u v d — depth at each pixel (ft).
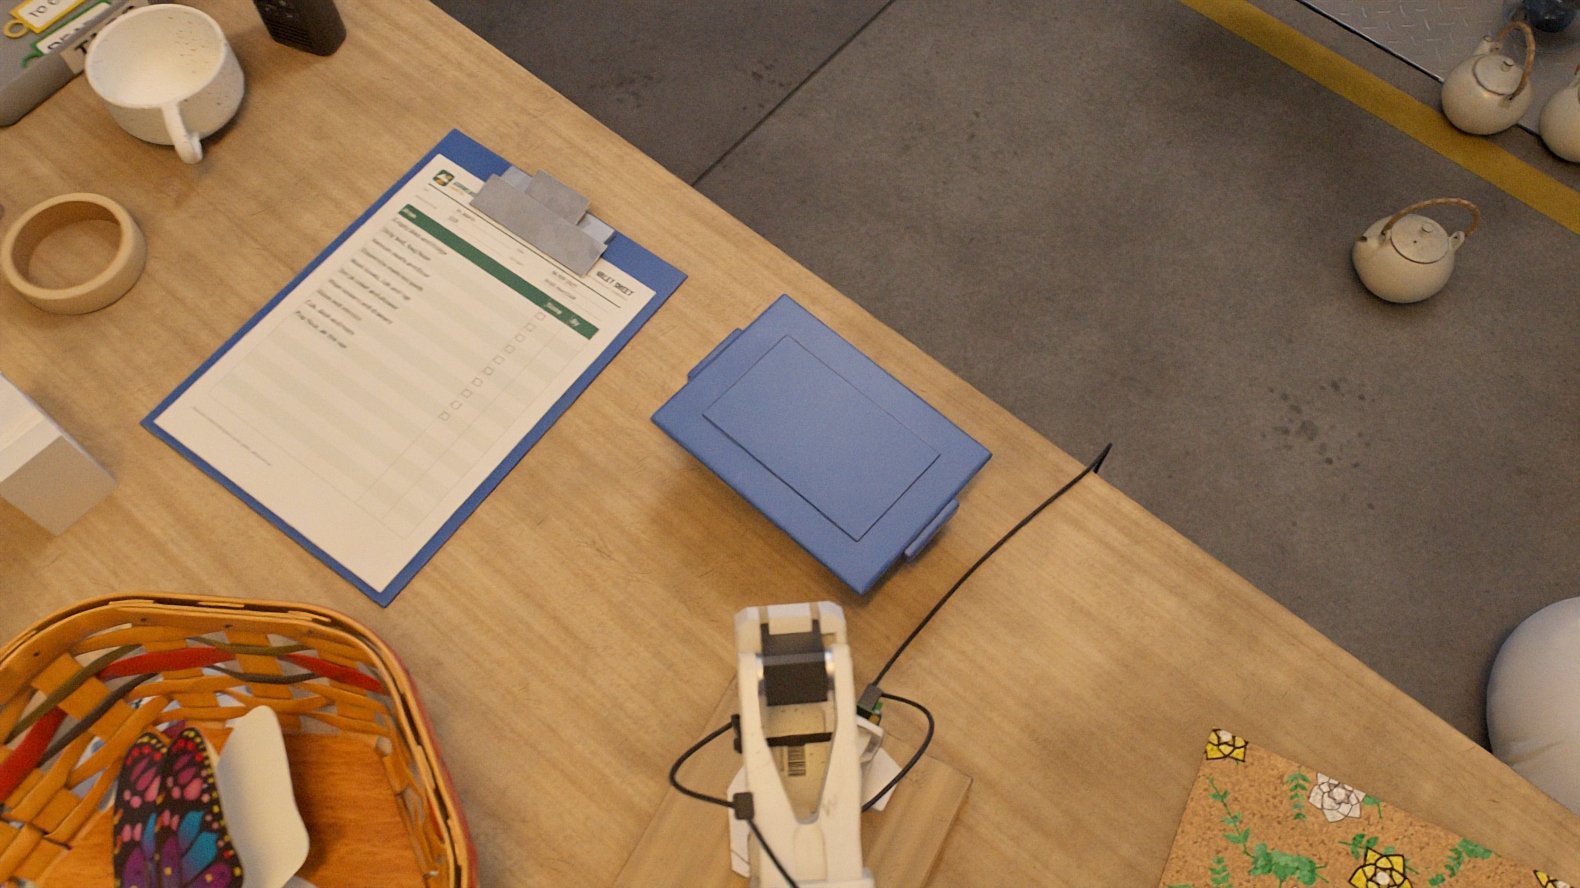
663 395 3.065
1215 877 2.618
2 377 2.763
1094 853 2.642
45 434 2.698
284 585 2.849
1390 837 2.658
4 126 3.358
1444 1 7.125
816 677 1.970
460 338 3.104
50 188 3.279
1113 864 2.634
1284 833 2.658
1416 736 2.757
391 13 3.543
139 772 2.484
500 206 3.251
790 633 2.049
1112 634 2.839
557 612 2.835
